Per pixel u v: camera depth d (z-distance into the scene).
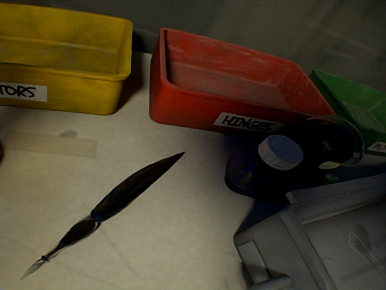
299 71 0.370
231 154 0.280
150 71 0.326
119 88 0.233
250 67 0.385
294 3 0.347
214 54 0.360
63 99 0.229
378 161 0.380
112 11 0.337
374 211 0.288
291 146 0.224
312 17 0.369
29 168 0.195
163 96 0.243
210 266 0.188
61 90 0.219
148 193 0.216
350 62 0.453
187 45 0.344
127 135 0.252
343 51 0.430
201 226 0.210
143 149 0.246
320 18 0.370
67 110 0.242
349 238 0.245
